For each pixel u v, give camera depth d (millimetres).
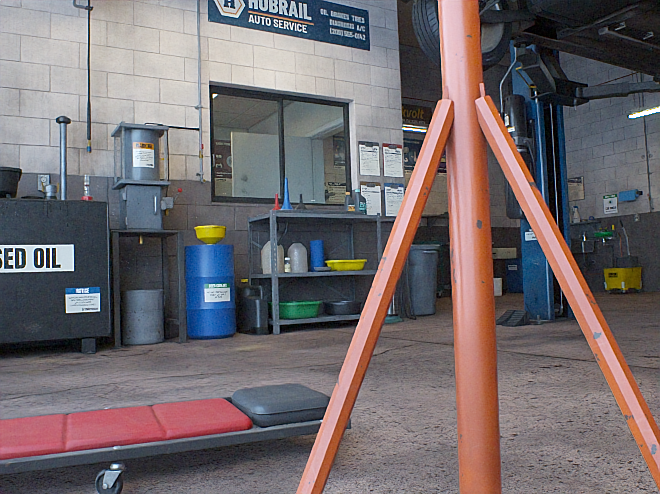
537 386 2145
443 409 1848
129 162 4131
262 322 4488
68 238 3642
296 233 5189
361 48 5642
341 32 5540
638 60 4299
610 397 1906
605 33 3675
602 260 9733
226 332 4333
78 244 3669
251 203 5105
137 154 4130
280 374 2638
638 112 8048
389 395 2096
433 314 6066
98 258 3723
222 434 1250
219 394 2219
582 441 1437
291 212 4647
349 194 5287
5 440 1194
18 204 3512
